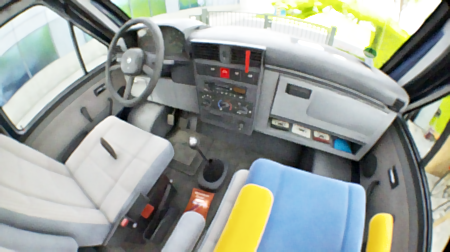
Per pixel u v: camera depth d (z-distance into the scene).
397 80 0.316
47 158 0.400
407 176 0.220
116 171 0.523
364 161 0.553
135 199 0.459
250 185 0.254
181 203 0.823
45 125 0.508
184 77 0.714
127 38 0.680
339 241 0.213
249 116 0.658
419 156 0.196
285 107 0.574
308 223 0.267
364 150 0.504
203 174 0.880
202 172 0.903
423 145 1.216
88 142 0.610
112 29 0.685
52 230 0.166
